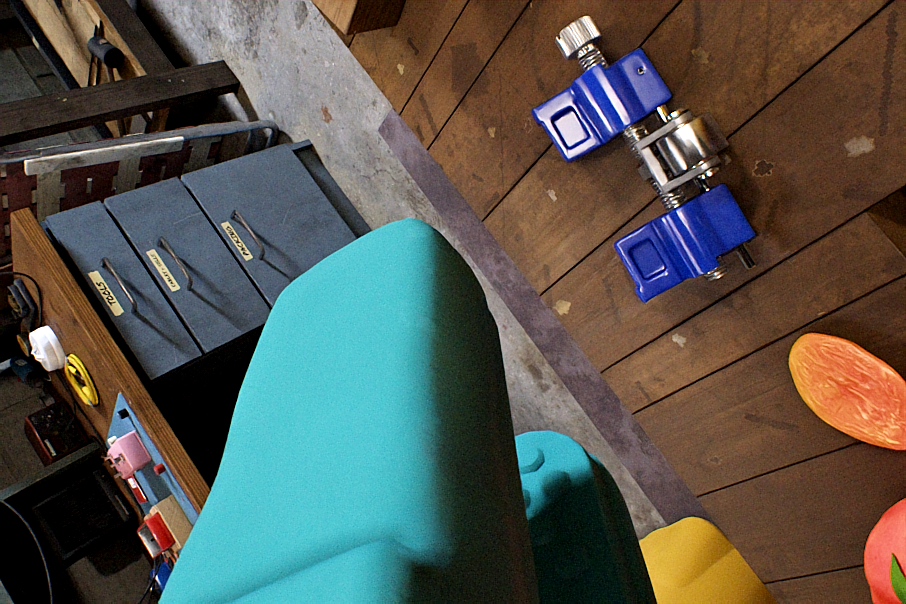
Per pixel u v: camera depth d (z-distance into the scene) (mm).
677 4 217
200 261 1514
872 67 188
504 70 271
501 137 285
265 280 1565
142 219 1501
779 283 229
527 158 280
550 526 59
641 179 248
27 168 1506
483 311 51
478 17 270
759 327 239
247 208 1639
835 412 224
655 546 1438
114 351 1304
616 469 1553
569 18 243
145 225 1497
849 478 238
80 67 2096
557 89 258
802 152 208
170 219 1532
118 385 1289
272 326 52
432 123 309
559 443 67
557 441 67
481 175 301
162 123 1914
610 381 296
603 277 277
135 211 1502
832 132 201
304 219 1700
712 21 211
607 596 52
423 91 305
